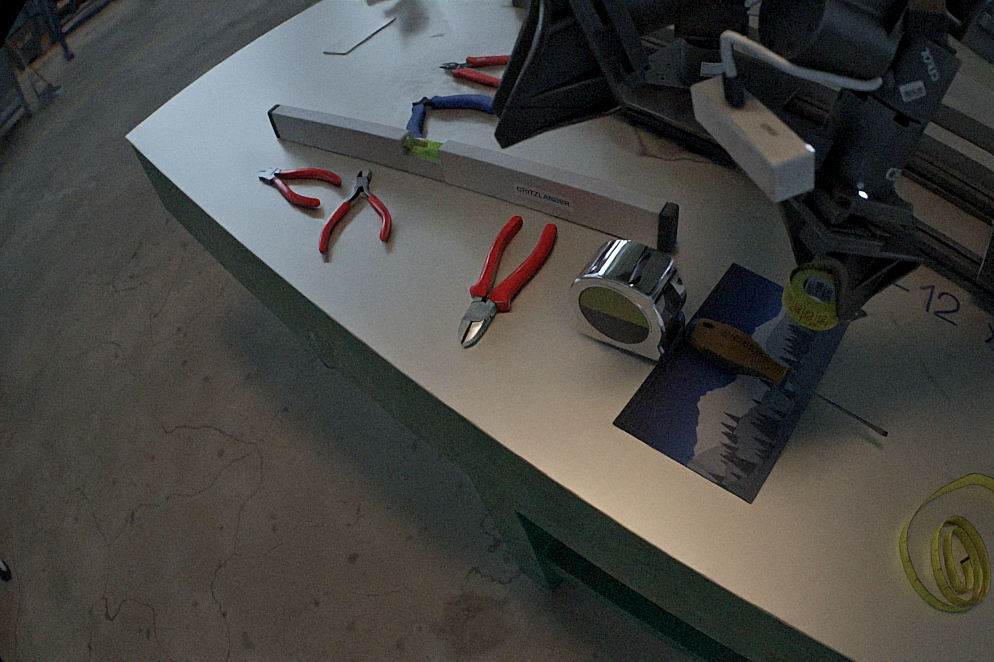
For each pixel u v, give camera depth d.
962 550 0.424
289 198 0.657
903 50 0.279
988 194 0.629
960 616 0.392
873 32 0.256
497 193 0.643
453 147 0.629
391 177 0.681
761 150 0.281
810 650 0.429
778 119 0.293
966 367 0.524
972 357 0.531
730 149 0.315
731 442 0.484
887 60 0.268
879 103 0.302
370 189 0.670
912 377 0.519
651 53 0.801
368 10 1.004
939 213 0.647
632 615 0.911
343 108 0.783
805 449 0.482
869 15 0.252
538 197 0.619
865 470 0.469
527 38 0.355
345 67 0.861
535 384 0.519
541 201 0.622
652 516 0.453
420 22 0.942
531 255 0.582
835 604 0.408
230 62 0.942
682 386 0.513
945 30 0.247
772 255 0.602
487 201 0.649
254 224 0.647
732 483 0.464
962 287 0.580
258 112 0.804
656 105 0.692
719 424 0.493
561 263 0.596
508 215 0.636
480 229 0.625
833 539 0.437
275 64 0.903
